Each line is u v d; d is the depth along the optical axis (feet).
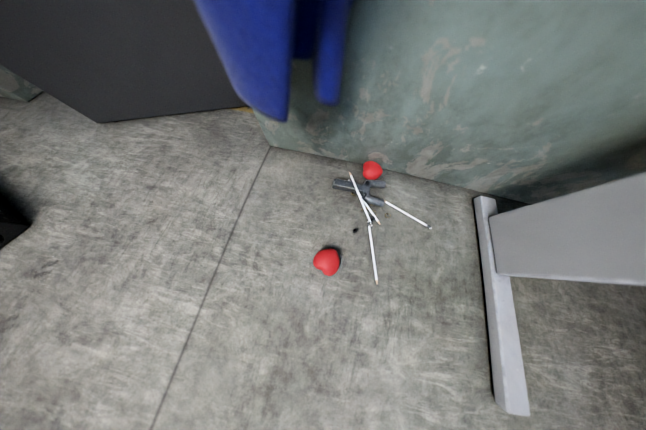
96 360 0.977
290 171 1.625
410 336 1.180
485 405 1.048
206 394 0.969
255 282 1.238
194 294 1.171
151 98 1.573
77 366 0.956
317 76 0.637
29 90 1.715
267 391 1.001
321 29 0.495
